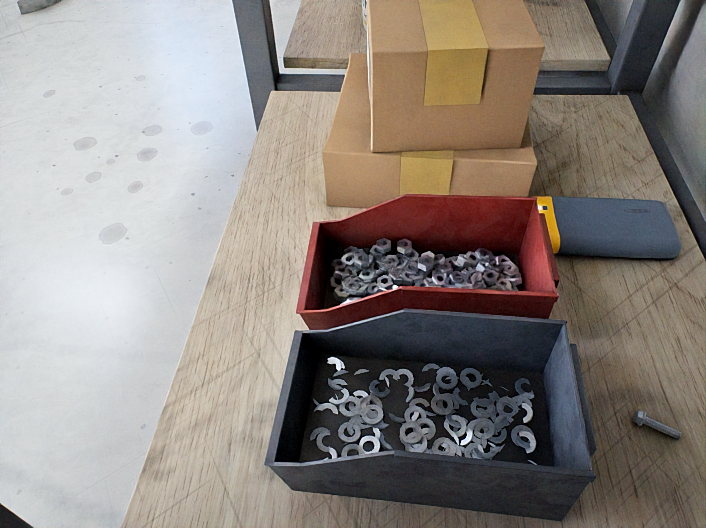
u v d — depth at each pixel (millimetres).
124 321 721
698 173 662
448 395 407
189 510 375
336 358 431
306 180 609
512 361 417
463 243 508
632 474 383
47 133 1017
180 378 444
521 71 463
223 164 942
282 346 461
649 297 486
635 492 375
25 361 685
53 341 704
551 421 392
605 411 415
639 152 624
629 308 478
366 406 404
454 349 415
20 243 825
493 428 389
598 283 498
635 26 690
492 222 486
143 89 1114
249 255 534
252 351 459
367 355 434
